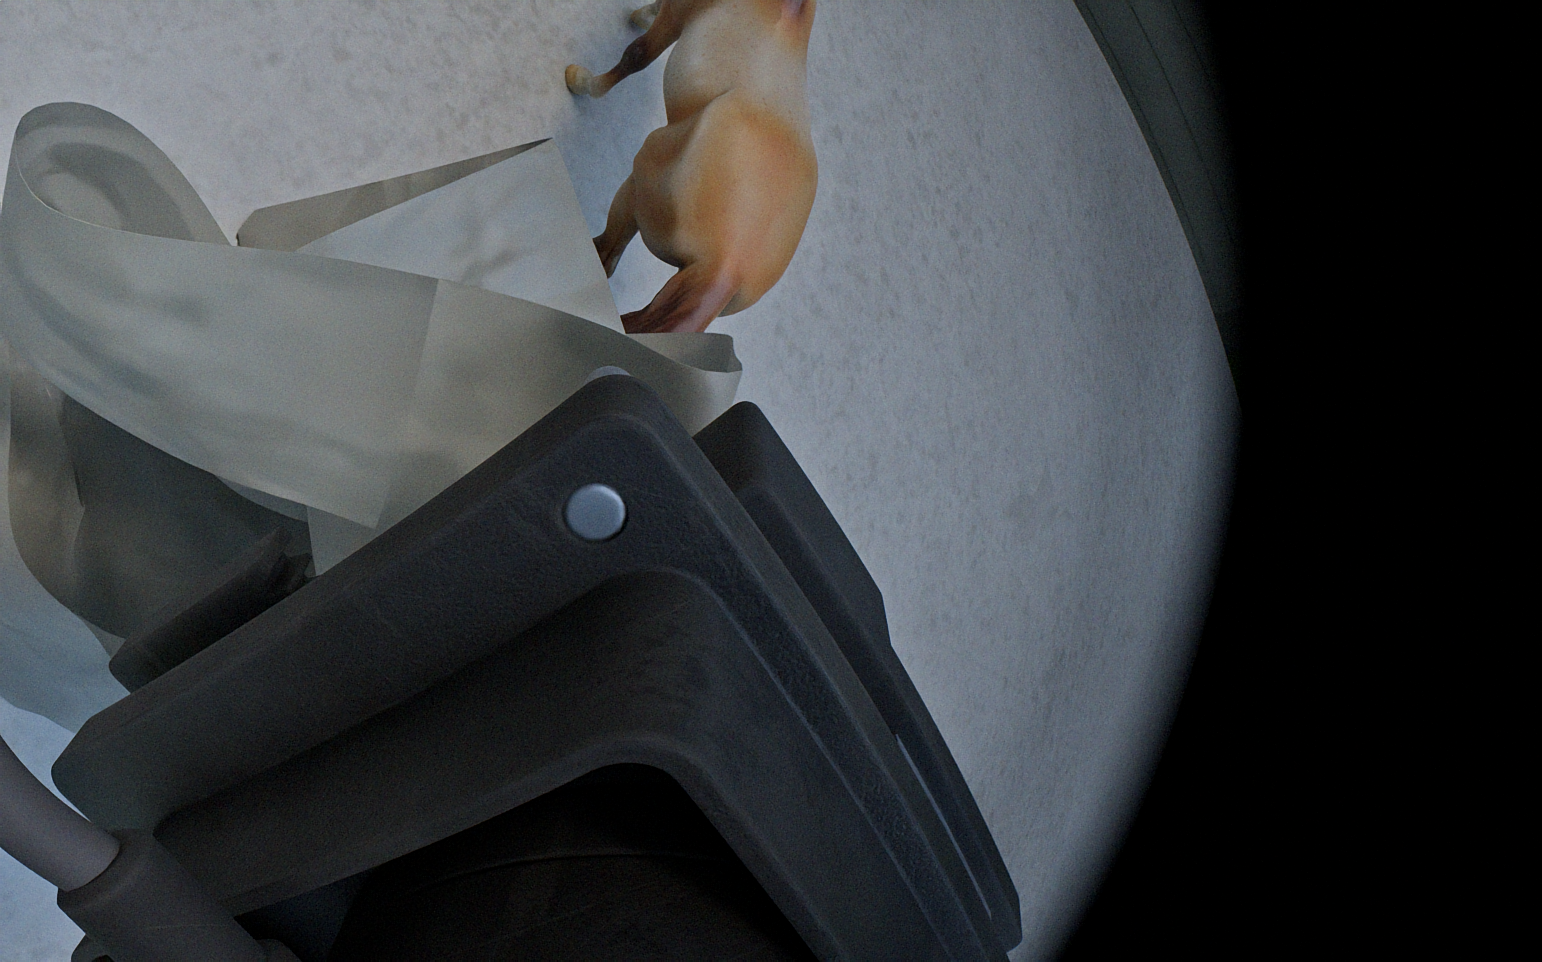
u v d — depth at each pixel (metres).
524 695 0.066
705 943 0.056
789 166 0.245
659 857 0.065
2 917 0.315
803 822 0.055
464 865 0.076
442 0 0.381
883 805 0.061
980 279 0.403
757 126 0.246
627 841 0.067
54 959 0.315
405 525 0.082
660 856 0.065
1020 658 0.377
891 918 0.056
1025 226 0.416
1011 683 0.374
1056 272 0.416
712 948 0.055
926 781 0.073
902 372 0.386
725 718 0.056
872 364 0.384
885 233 0.396
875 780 0.061
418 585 0.077
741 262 0.251
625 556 0.068
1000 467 0.389
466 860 0.076
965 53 0.426
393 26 0.376
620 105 0.384
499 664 0.073
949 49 0.424
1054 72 0.443
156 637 0.115
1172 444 0.422
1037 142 0.428
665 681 0.057
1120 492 0.405
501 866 0.073
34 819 0.067
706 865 0.062
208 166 0.360
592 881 0.065
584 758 0.055
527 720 0.063
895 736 0.074
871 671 0.074
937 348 0.392
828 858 0.054
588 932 0.061
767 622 0.063
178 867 0.069
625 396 0.068
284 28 0.371
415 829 0.063
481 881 0.072
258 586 0.106
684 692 0.056
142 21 0.365
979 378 0.394
